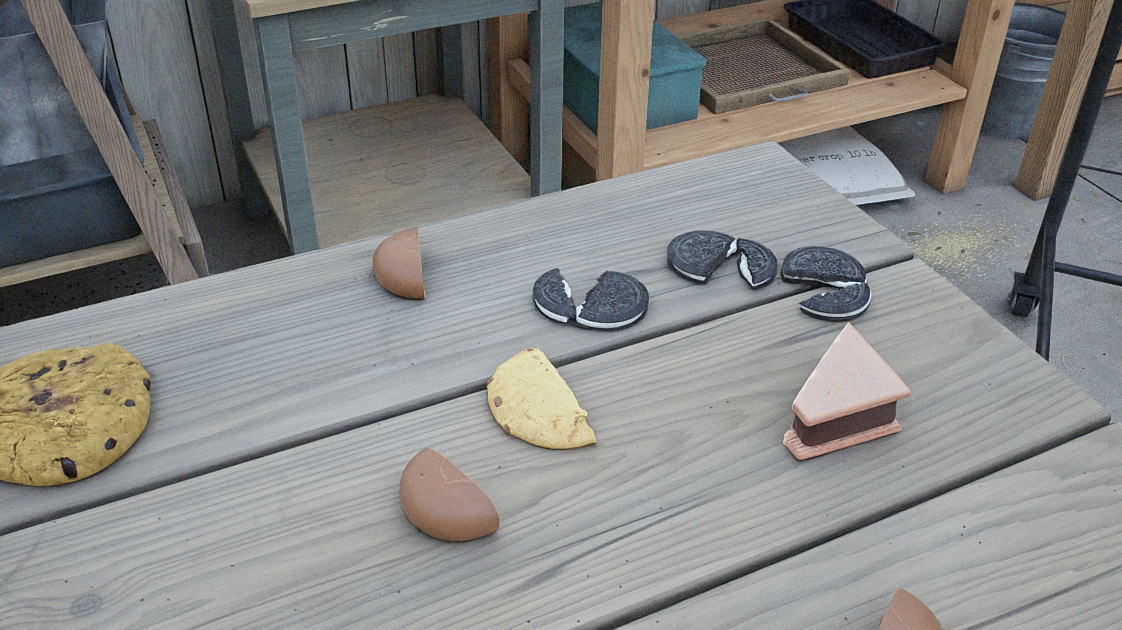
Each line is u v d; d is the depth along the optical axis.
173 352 0.532
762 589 0.425
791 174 0.675
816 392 0.476
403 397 0.509
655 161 1.874
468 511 0.432
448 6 1.584
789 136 1.975
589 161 1.944
